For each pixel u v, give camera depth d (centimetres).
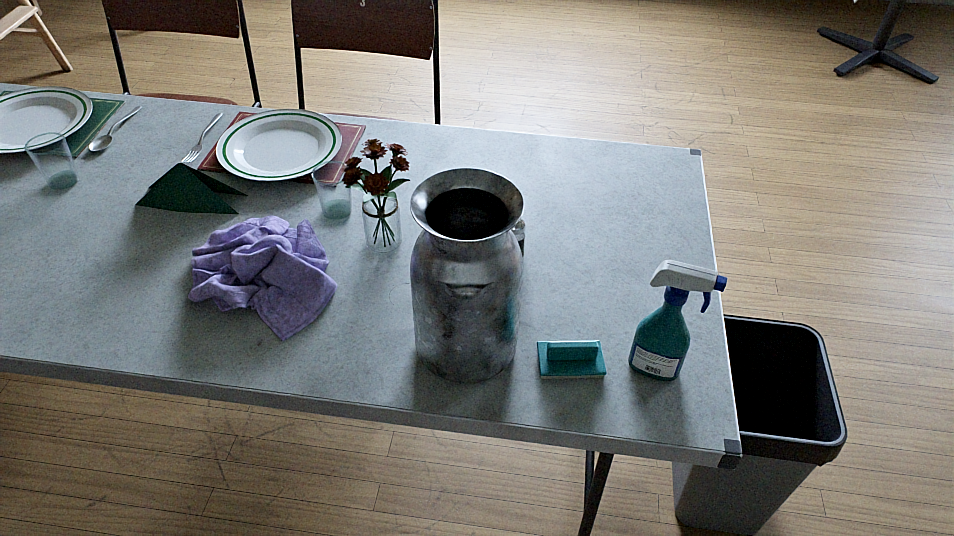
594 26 354.2
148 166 147.4
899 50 341.5
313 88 308.9
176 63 322.2
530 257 129.9
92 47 331.4
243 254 119.9
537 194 142.9
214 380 109.5
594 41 343.2
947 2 376.7
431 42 198.4
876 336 214.2
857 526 171.7
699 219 138.2
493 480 178.8
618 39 345.0
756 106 304.2
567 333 117.3
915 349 210.9
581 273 127.2
